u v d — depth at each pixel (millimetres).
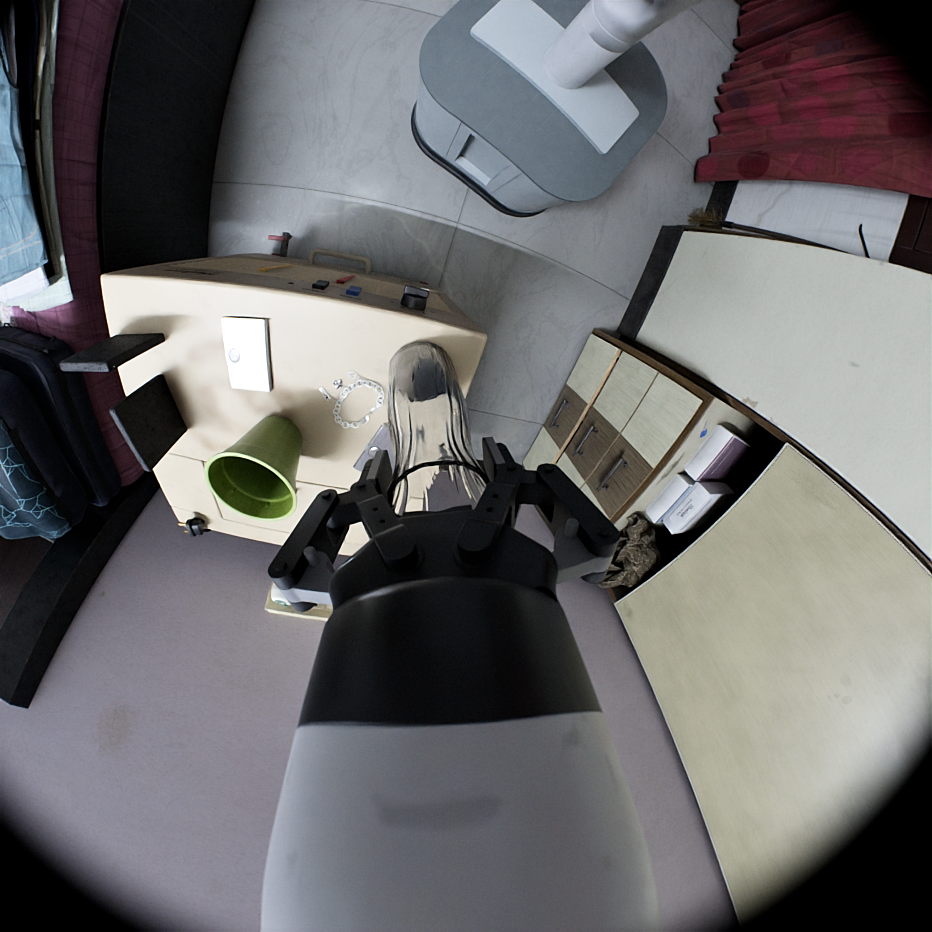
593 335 868
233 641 404
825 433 265
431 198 638
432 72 282
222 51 263
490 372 964
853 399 214
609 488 725
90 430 344
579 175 398
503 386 1001
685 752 281
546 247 734
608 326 895
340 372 327
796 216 339
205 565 509
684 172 565
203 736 236
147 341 234
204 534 570
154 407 273
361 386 340
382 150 549
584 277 791
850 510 197
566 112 320
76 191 186
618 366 764
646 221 678
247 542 605
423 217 667
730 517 441
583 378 898
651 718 395
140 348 224
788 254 318
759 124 305
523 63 266
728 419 504
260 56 331
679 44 292
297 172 550
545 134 354
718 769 195
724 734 236
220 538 581
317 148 522
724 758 202
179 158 357
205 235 583
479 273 771
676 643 457
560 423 989
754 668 262
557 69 253
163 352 275
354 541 529
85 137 149
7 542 214
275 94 409
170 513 569
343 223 652
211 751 221
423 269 751
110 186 237
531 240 720
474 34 234
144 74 161
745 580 362
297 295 270
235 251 640
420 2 295
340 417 360
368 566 91
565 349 936
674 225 678
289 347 301
